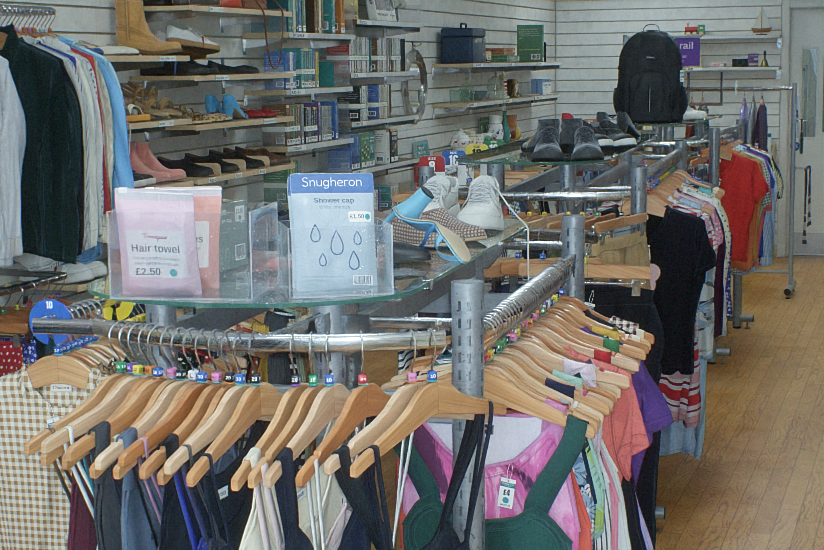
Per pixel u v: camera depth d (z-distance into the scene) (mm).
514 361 2930
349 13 8434
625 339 3437
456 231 3306
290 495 2355
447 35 10231
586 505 2925
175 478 2377
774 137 13044
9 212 4830
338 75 8242
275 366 3740
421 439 2891
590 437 2740
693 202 5923
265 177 7480
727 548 5357
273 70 7392
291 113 7457
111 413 2510
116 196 2629
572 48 13480
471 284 2637
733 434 6978
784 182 13070
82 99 4922
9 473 3027
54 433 2409
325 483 2589
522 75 12486
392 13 9045
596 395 2920
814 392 7832
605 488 3010
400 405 2454
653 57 8448
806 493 6021
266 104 7686
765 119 11104
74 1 5936
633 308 4004
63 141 4890
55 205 4938
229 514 2563
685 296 5538
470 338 2704
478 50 10329
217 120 6552
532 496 2800
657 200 5639
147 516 2437
